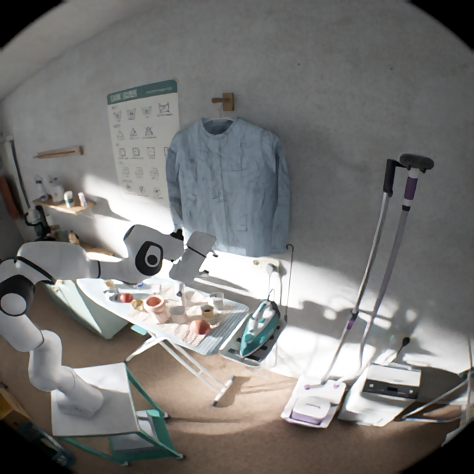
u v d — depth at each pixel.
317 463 1.037
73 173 1.706
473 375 0.661
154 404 1.238
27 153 1.973
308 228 1.108
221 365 1.854
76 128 1.464
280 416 1.416
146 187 1.416
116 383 0.905
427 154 0.738
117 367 0.985
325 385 1.393
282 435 1.273
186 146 1.042
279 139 0.891
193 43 0.883
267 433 1.298
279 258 1.254
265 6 0.681
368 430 1.196
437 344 1.052
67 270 0.577
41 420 1.183
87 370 0.948
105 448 1.106
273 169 0.962
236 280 1.457
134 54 1.016
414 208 0.854
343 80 0.746
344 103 0.791
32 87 1.503
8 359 1.649
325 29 0.658
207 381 1.581
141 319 1.206
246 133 0.918
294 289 1.306
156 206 1.455
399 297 1.052
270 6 0.674
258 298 1.452
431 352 1.091
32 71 1.335
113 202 1.626
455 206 0.764
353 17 0.585
